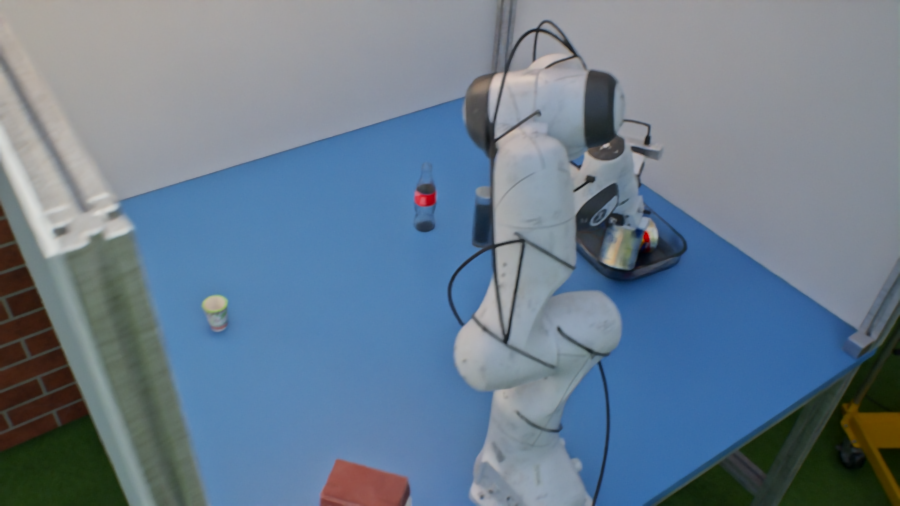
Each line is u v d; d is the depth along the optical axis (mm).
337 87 2068
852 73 1467
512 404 1174
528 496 1227
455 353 1093
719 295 1718
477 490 1309
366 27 2013
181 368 1499
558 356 1085
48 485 2157
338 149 2105
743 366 1560
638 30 1867
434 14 2112
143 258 1737
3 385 2113
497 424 1215
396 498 1078
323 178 1999
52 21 1579
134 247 456
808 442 1800
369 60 2077
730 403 1486
